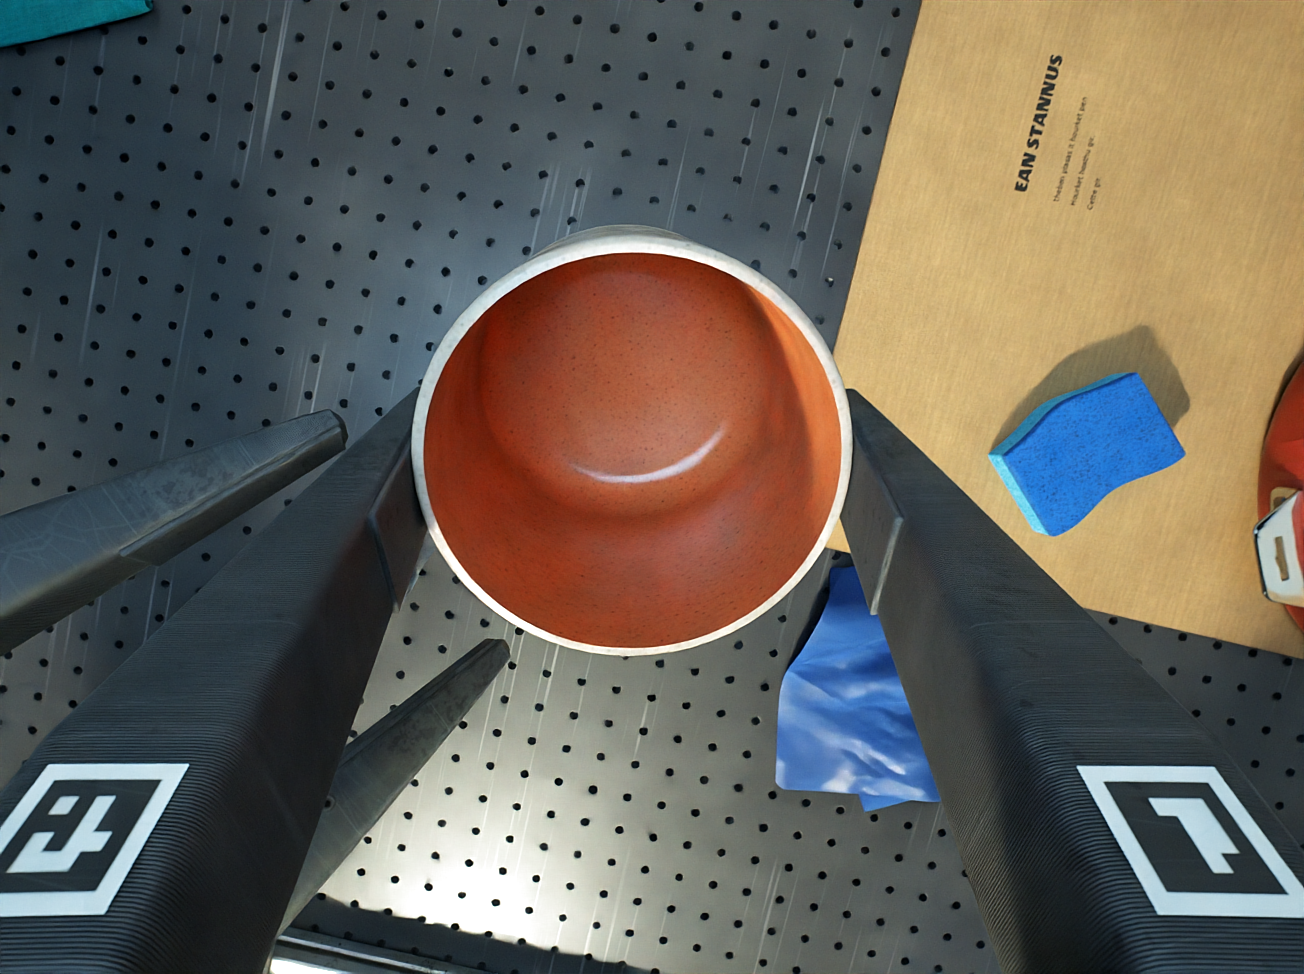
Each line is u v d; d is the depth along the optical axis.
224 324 0.488
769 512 0.166
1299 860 0.066
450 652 0.508
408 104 0.474
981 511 0.112
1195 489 0.489
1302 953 0.060
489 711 0.512
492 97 0.473
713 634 0.144
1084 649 0.087
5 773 0.519
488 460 0.184
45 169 0.480
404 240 0.482
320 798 0.094
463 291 0.485
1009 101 0.467
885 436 0.132
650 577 0.172
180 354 0.490
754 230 0.480
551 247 0.139
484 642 0.157
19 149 0.479
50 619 0.138
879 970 0.528
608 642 0.145
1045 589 0.096
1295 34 0.462
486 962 0.530
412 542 0.130
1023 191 0.472
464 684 0.146
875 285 0.479
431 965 0.522
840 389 0.127
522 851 0.522
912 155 0.471
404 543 0.126
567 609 0.153
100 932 0.060
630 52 0.470
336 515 0.109
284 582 0.096
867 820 0.517
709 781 0.515
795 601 0.503
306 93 0.474
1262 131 0.467
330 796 0.132
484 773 0.516
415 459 0.128
